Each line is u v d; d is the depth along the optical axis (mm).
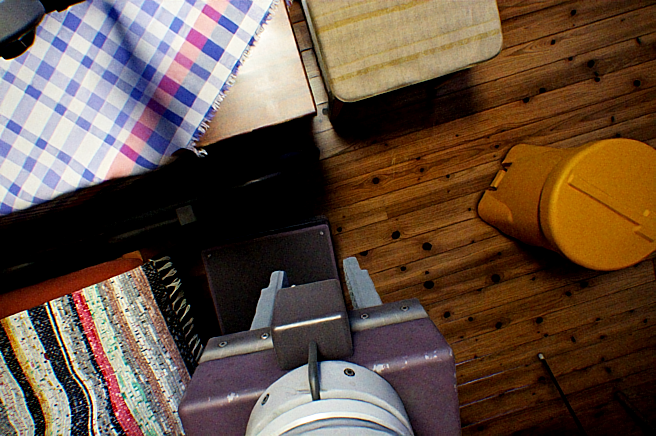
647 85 1244
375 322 161
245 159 1199
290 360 135
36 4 198
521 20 1188
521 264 1309
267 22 456
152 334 777
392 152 1225
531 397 1389
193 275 1244
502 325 1339
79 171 462
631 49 1222
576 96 1235
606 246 893
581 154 861
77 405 755
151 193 625
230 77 460
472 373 1359
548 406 1399
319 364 125
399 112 1207
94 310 753
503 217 1126
